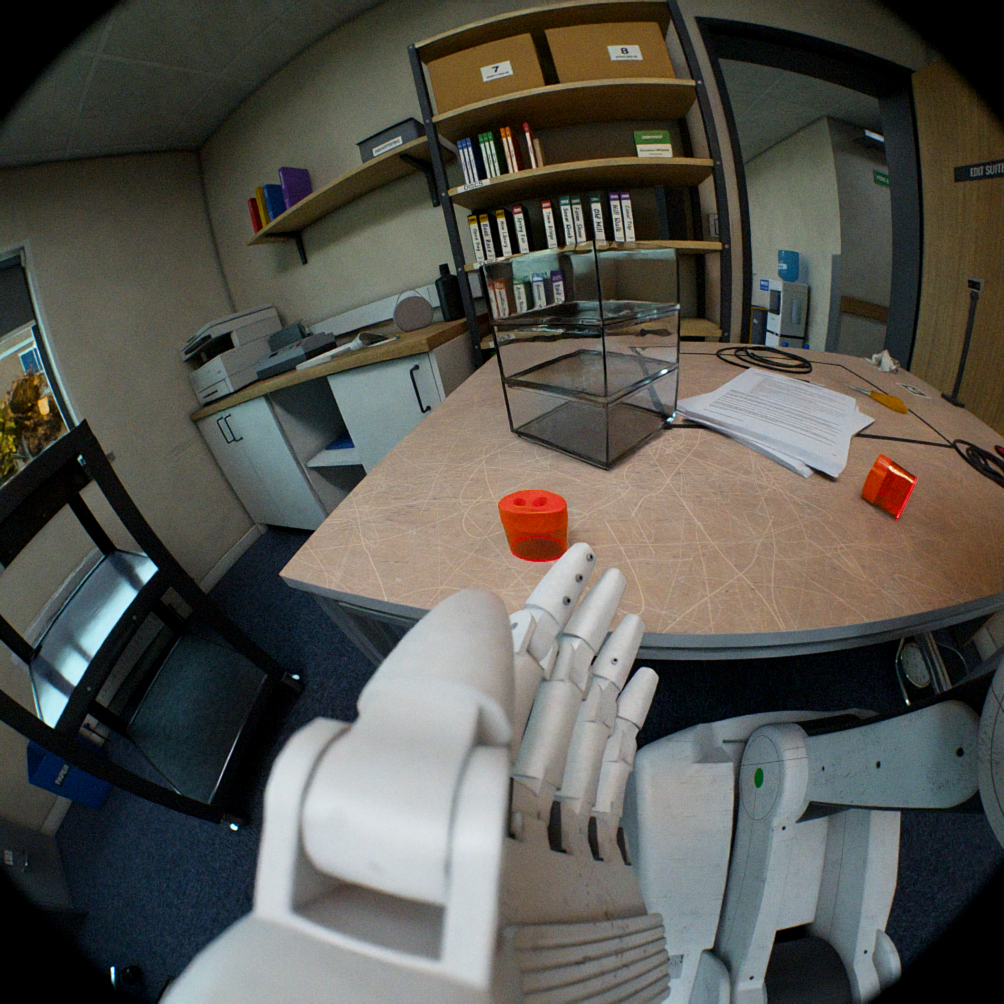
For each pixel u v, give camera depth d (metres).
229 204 1.014
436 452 0.446
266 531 1.821
